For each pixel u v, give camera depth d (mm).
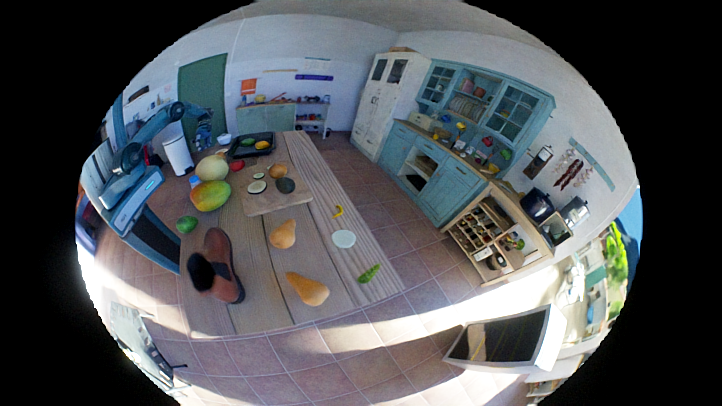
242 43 620
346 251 482
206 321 242
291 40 945
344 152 2573
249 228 457
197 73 713
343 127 3053
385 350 897
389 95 1654
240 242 420
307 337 879
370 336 966
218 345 616
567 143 536
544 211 812
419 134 1618
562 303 1305
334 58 1549
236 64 990
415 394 587
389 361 831
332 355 817
